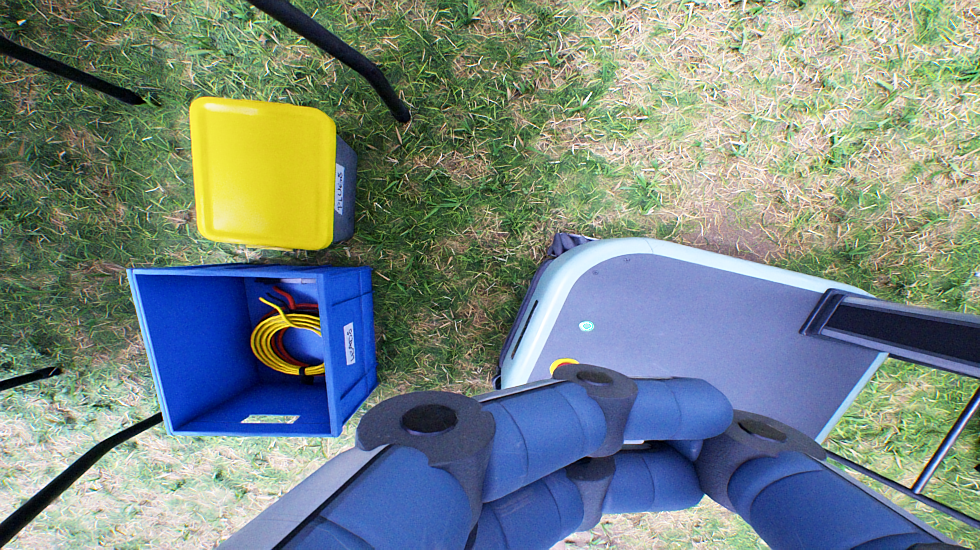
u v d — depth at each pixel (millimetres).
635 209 687
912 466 867
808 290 466
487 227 692
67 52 601
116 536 871
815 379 502
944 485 884
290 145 506
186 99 623
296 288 712
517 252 707
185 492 855
